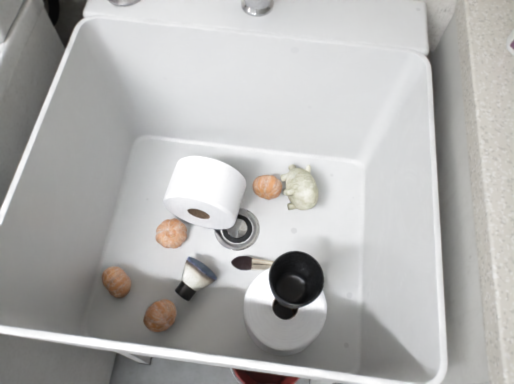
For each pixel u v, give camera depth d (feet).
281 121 2.884
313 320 2.414
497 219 1.771
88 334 2.621
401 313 2.077
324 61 2.394
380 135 2.817
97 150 2.634
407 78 2.395
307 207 2.826
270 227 2.931
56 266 2.297
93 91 2.514
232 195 2.621
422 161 2.093
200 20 2.332
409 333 1.952
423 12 2.387
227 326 2.656
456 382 1.902
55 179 2.208
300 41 2.296
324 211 2.987
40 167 2.070
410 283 2.023
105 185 2.790
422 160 2.095
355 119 2.775
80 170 2.452
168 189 2.636
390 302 2.244
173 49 2.456
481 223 1.822
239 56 2.440
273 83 2.589
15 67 2.123
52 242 2.236
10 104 2.116
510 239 1.735
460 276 1.986
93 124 2.552
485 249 1.763
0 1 1.974
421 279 1.909
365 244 2.850
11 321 1.921
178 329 2.643
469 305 1.868
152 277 2.774
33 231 2.063
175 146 3.182
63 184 2.288
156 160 3.130
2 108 2.059
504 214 1.780
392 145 2.589
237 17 2.346
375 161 2.901
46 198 2.144
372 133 2.862
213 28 2.310
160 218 2.943
